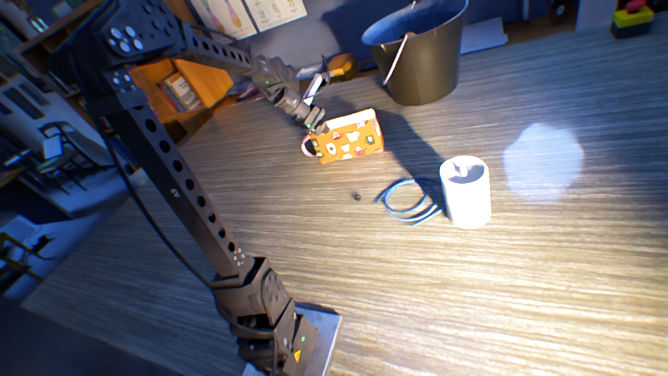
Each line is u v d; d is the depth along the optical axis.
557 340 0.424
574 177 0.601
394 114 1.024
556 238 0.527
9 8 2.897
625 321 0.412
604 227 0.511
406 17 1.059
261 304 0.439
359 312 0.560
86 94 0.309
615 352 0.393
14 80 3.757
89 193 4.130
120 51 0.299
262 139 1.264
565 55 0.912
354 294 0.590
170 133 2.583
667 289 0.421
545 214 0.567
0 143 4.765
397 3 1.560
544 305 0.461
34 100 3.902
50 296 0.981
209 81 2.060
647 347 0.386
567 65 0.873
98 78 0.305
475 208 0.565
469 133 0.813
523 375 0.410
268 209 0.894
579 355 0.404
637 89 0.709
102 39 0.287
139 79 2.077
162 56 0.393
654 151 0.579
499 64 1.012
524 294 0.481
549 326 0.439
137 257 0.962
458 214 0.588
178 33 0.389
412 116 0.975
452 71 0.940
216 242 0.405
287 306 0.482
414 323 0.510
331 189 0.854
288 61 2.003
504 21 1.469
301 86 1.782
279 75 0.723
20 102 4.071
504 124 0.788
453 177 0.568
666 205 0.501
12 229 4.206
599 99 0.730
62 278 1.036
